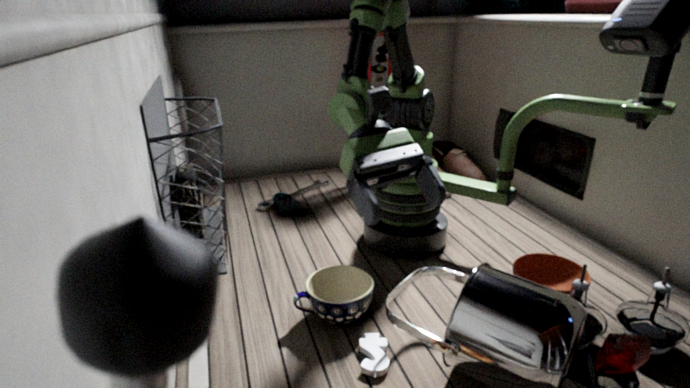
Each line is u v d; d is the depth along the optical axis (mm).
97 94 343
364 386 601
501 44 1177
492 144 1279
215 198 1220
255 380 616
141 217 104
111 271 95
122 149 406
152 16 771
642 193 839
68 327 98
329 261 901
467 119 1388
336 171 1391
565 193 1017
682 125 750
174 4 1348
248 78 1275
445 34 1375
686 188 758
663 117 780
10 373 161
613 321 706
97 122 331
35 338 184
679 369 611
